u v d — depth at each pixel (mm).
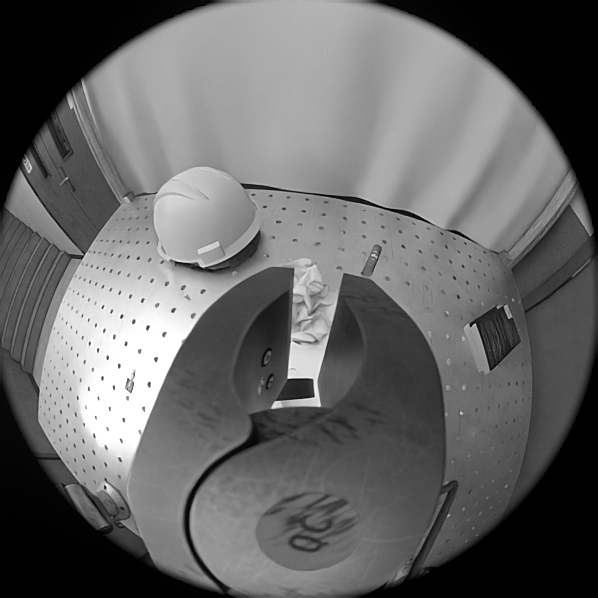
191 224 293
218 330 52
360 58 161
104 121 240
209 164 476
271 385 95
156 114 299
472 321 320
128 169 462
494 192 302
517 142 139
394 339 53
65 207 675
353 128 324
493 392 260
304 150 400
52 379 235
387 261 408
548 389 197
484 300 366
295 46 160
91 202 678
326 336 335
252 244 399
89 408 234
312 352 323
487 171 260
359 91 237
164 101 263
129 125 295
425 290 377
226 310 60
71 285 385
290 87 258
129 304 358
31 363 728
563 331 189
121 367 292
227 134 391
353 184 474
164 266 403
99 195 639
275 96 284
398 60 143
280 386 112
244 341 52
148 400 270
